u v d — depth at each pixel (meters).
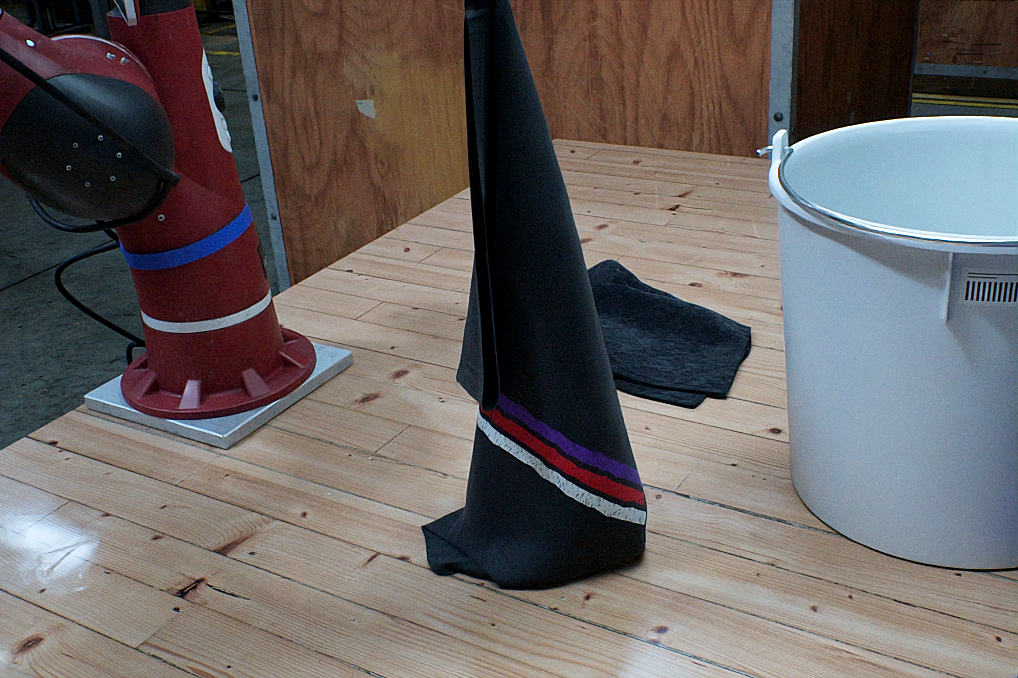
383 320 1.403
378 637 0.875
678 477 1.046
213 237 1.146
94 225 1.002
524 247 0.845
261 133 2.601
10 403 3.281
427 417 1.178
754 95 2.026
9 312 3.894
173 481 1.099
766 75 2.001
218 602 0.927
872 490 0.902
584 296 0.859
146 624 0.908
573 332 0.857
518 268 0.852
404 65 2.348
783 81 1.989
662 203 1.717
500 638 0.865
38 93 0.870
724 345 1.257
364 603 0.913
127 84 0.933
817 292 0.873
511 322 0.869
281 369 1.240
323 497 1.056
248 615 0.910
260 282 1.202
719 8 1.992
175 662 0.865
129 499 1.076
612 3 2.081
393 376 1.266
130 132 0.916
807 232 0.864
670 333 1.272
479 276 0.888
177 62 1.091
